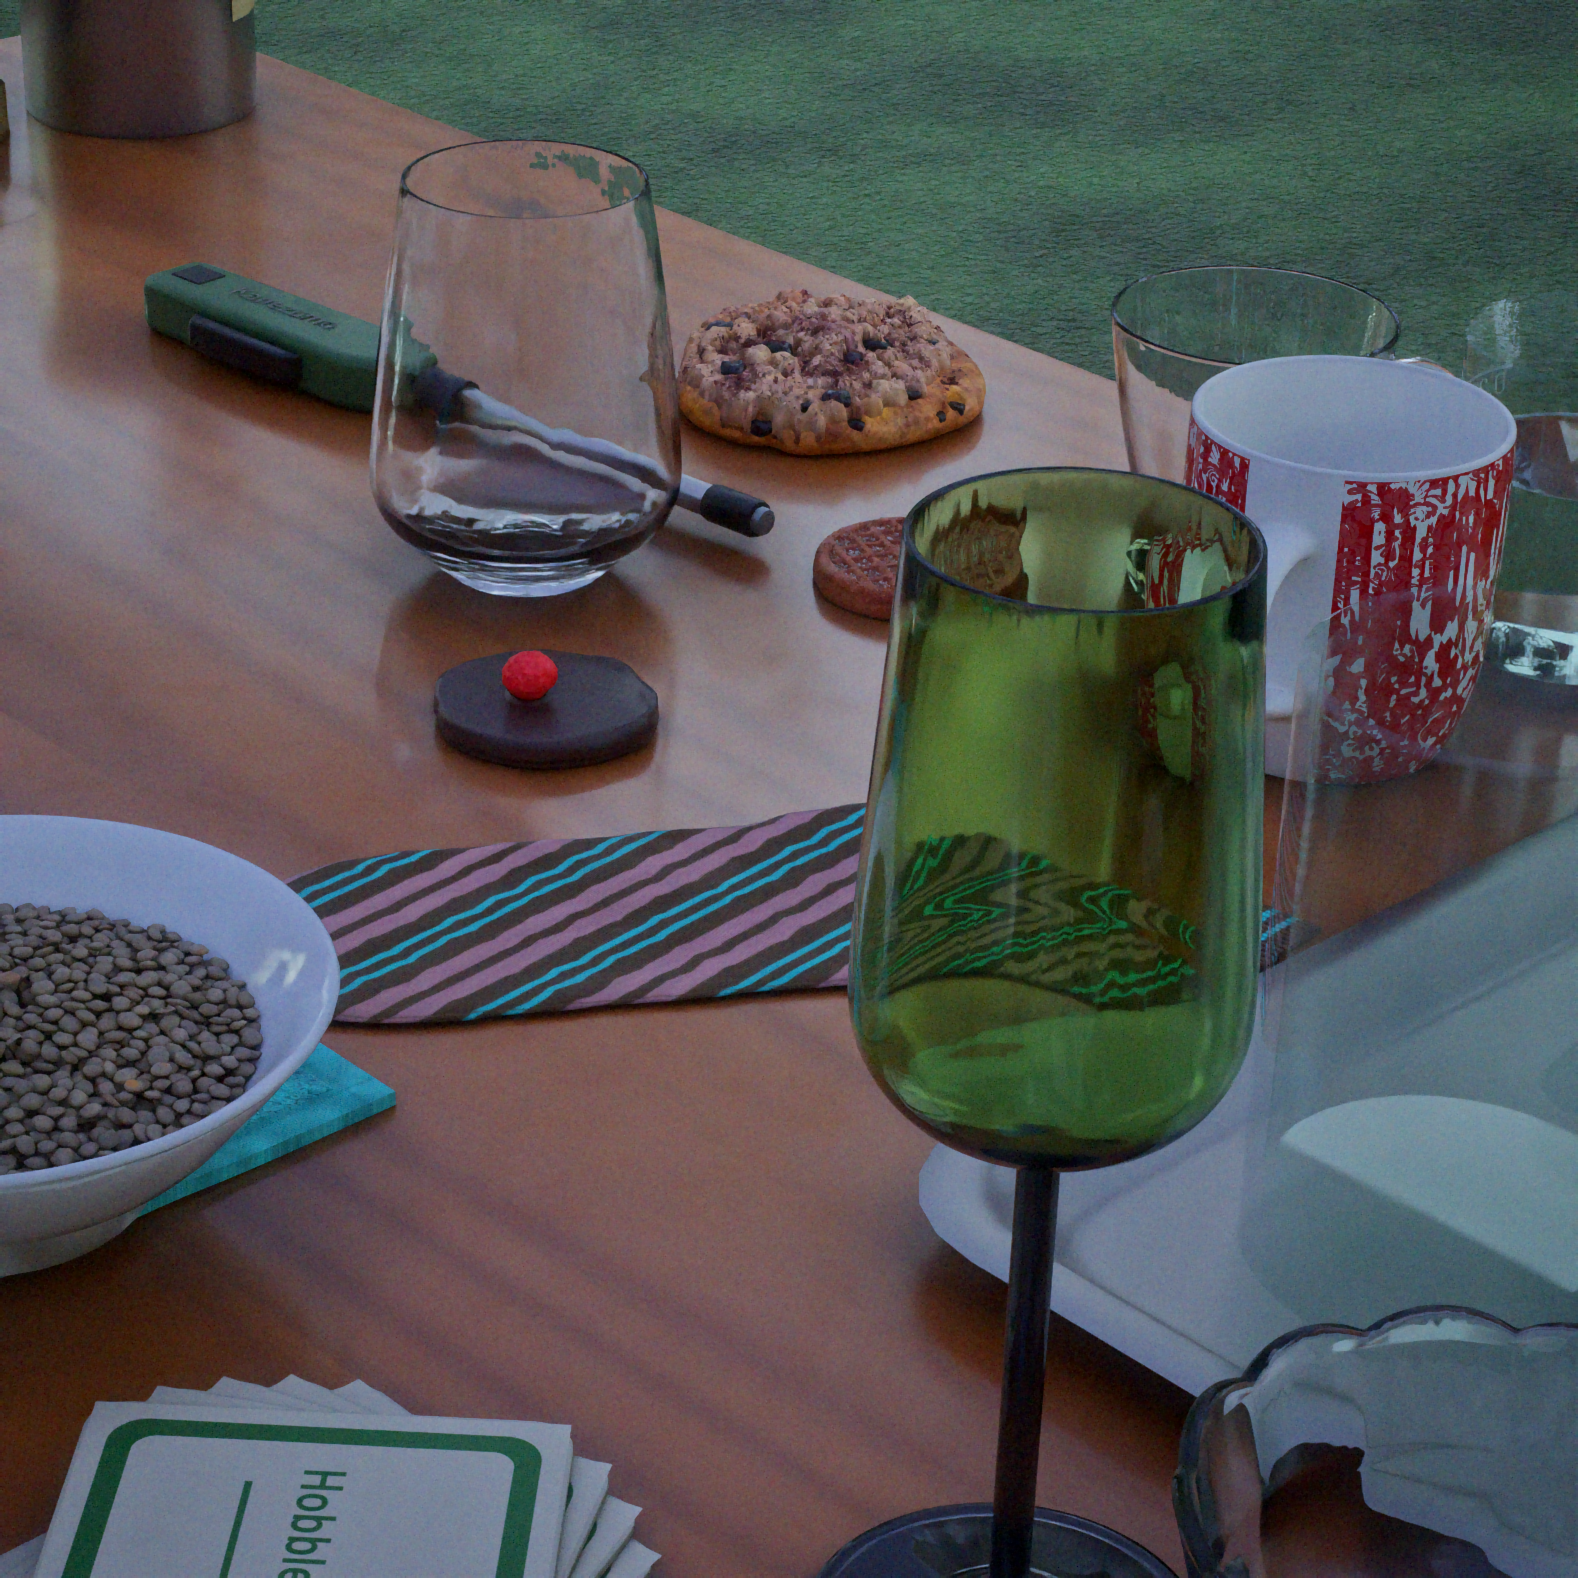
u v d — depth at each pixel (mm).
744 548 1125
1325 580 963
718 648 1063
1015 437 1208
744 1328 777
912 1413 754
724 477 1172
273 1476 714
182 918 833
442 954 903
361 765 994
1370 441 1030
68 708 1018
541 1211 813
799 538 1132
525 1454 722
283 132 1459
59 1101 769
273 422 1200
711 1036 879
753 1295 788
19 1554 704
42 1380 755
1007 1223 793
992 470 1183
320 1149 831
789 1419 751
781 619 1082
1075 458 1194
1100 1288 770
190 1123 764
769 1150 837
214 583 1091
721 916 924
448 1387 757
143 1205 799
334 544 1118
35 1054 773
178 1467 715
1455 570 968
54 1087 766
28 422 1194
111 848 843
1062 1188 818
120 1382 755
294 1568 690
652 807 978
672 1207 816
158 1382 755
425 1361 764
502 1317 778
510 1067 864
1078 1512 728
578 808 976
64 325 1270
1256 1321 784
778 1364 767
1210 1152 840
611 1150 835
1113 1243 807
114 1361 761
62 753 994
